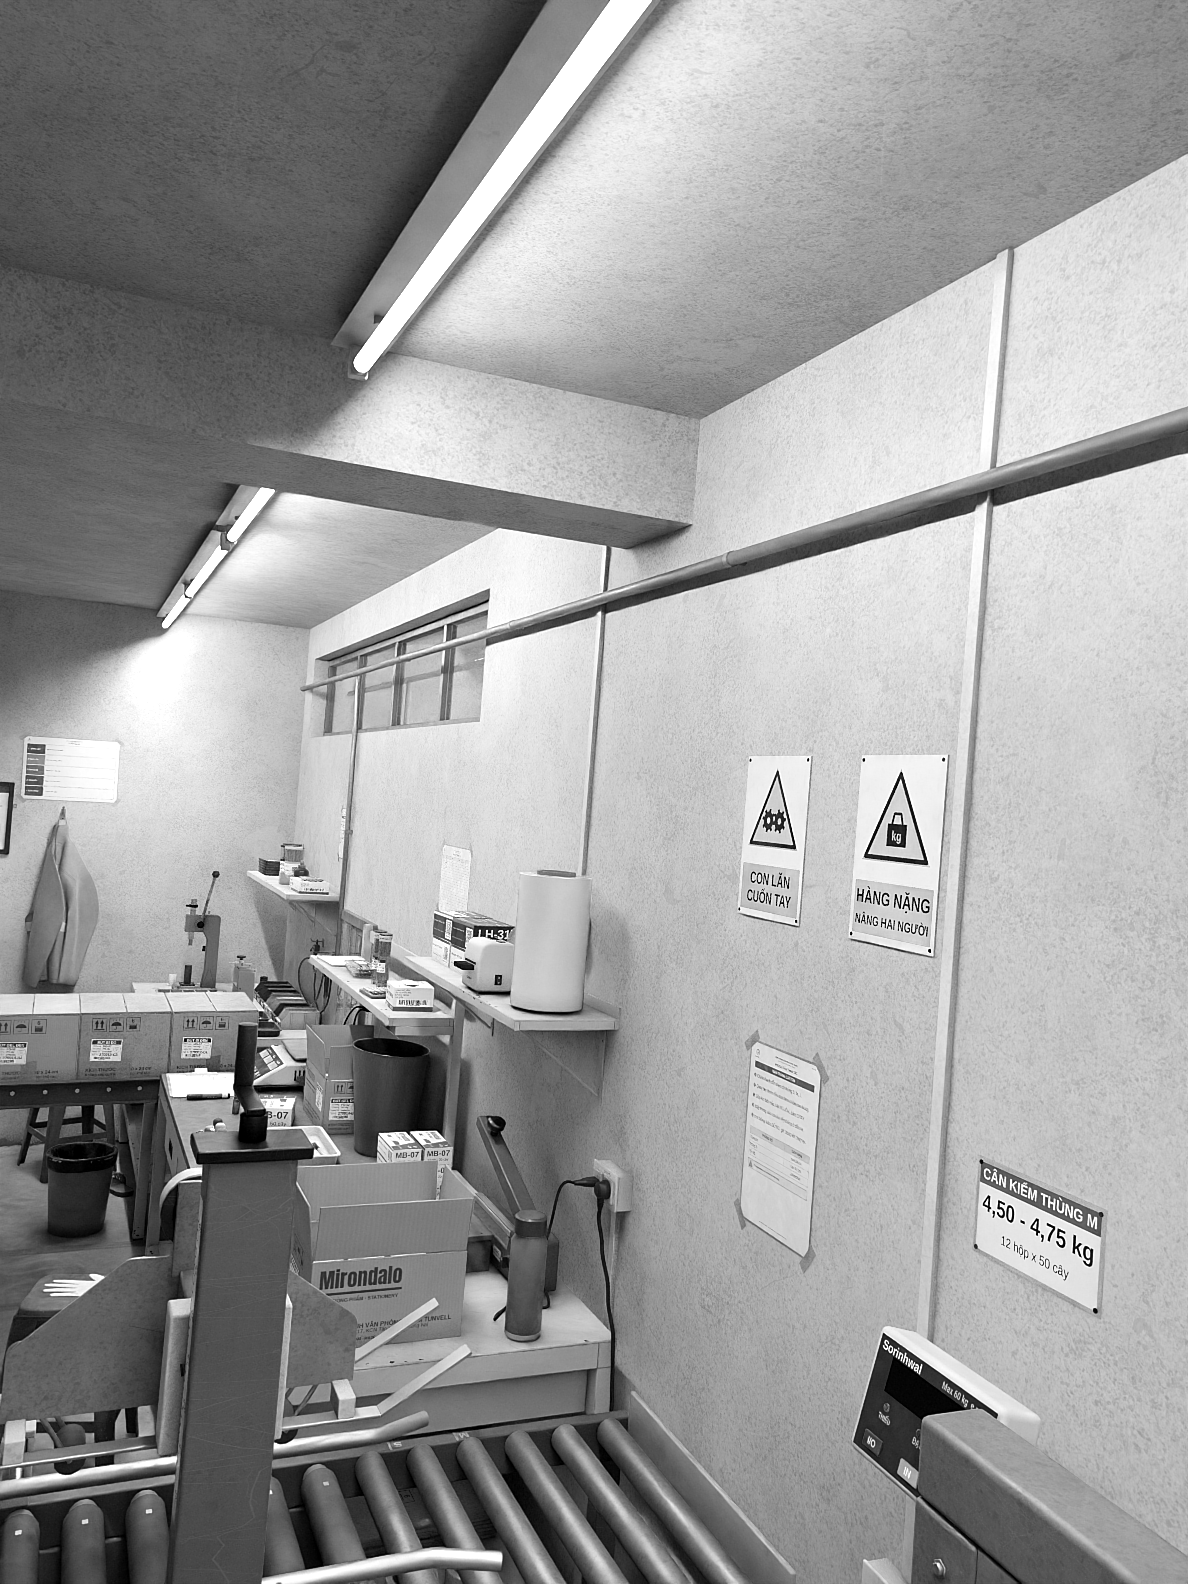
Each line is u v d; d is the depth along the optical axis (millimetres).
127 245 1891
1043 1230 1502
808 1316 1936
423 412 2279
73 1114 6071
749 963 2171
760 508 2253
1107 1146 1424
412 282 1750
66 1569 1811
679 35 1277
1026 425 1633
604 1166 2574
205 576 4433
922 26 1236
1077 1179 1461
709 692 2380
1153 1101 1371
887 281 1807
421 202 1594
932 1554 1083
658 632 2608
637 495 2450
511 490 2348
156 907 6196
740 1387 2102
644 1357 2429
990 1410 1412
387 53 1347
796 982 2031
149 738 6165
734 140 1463
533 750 3253
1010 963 1585
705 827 2355
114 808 6110
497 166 1410
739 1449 2092
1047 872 1538
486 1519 2737
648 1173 2469
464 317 2062
